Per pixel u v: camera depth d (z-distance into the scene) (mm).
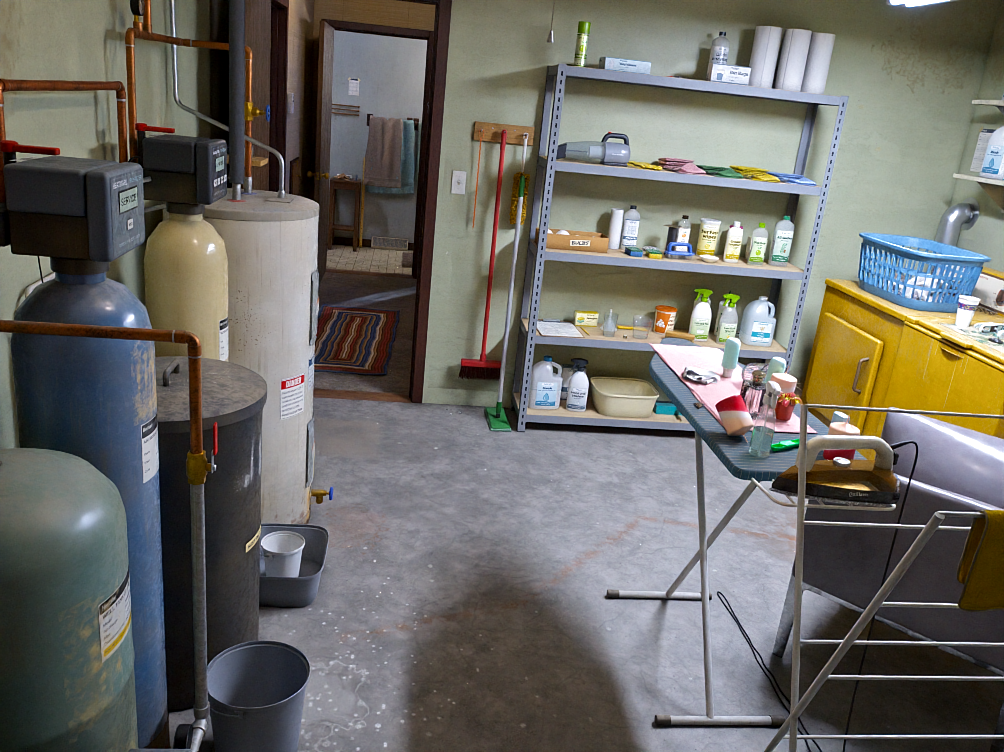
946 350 3249
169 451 1962
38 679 1265
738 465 1928
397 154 8374
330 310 6176
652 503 3674
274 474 2948
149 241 2335
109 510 1350
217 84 3581
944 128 4374
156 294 2346
